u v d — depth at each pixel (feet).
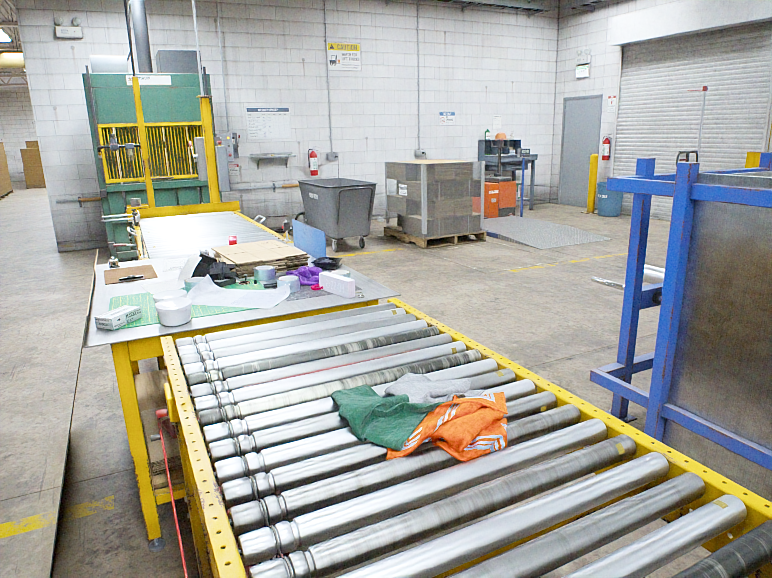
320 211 23.390
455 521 2.932
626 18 28.549
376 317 6.183
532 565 2.554
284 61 27.509
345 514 2.933
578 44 33.148
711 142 26.397
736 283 6.524
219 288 7.363
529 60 34.049
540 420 3.826
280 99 27.892
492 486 3.102
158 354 5.935
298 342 5.543
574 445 3.617
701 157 26.981
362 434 3.700
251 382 4.624
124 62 21.339
